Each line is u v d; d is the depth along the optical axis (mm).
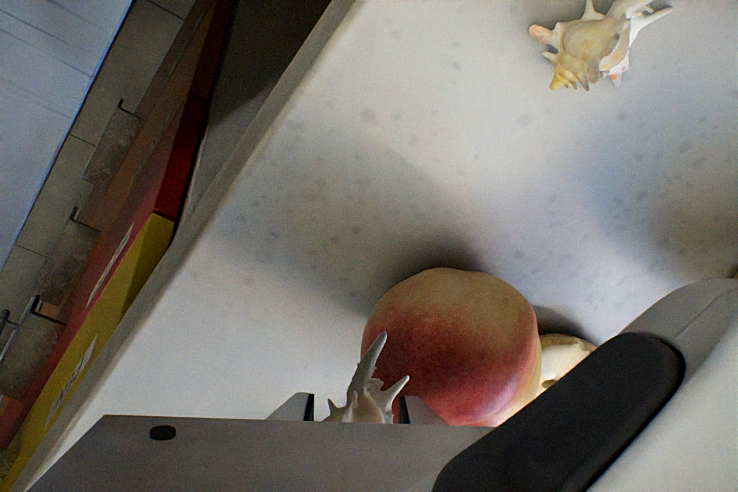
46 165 373
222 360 399
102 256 690
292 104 303
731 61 296
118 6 322
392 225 344
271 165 321
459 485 83
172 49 1065
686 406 69
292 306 375
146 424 193
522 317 321
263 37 795
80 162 1387
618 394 78
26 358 731
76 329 623
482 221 344
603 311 384
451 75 297
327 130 311
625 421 71
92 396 415
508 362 309
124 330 404
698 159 326
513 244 353
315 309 377
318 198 333
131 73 1277
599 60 268
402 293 329
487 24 284
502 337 311
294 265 358
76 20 326
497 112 308
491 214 342
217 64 717
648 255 360
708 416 69
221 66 720
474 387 305
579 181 331
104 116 1328
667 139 319
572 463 73
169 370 402
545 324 389
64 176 1406
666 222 348
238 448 179
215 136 629
